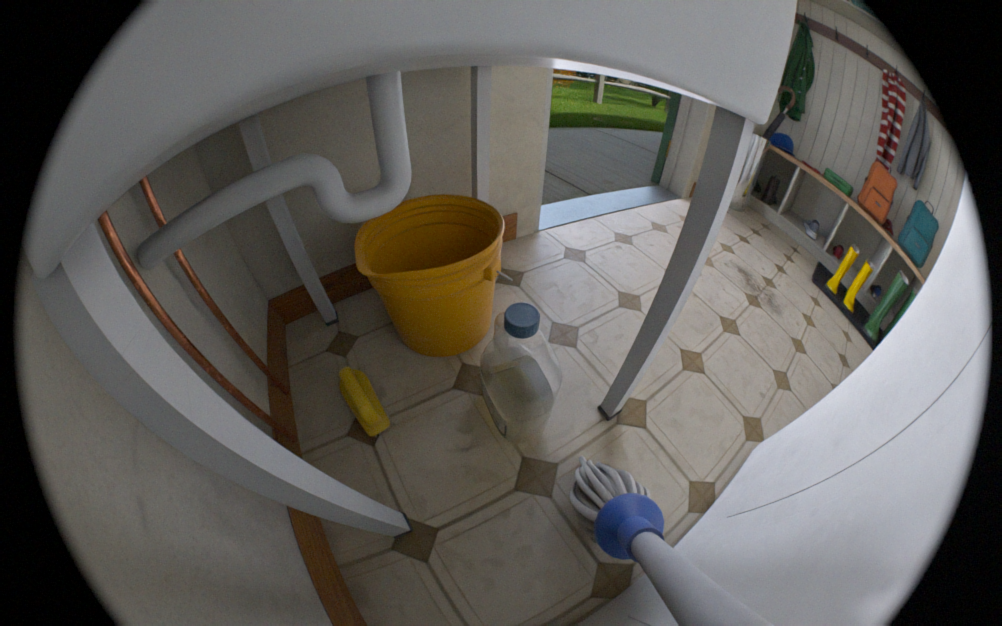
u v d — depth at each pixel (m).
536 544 0.387
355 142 0.487
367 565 0.345
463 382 0.583
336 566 0.330
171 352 0.082
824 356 0.619
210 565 0.114
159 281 0.193
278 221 0.433
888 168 0.430
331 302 0.713
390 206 0.315
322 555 0.316
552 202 1.104
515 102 0.591
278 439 0.395
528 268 0.820
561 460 0.482
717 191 0.208
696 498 0.416
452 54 0.056
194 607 0.059
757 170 1.064
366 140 0.497
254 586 0.149
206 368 0.246
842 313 0.775
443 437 0.507
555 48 0.061
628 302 0.742
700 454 0.473
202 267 0.311
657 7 0.052
